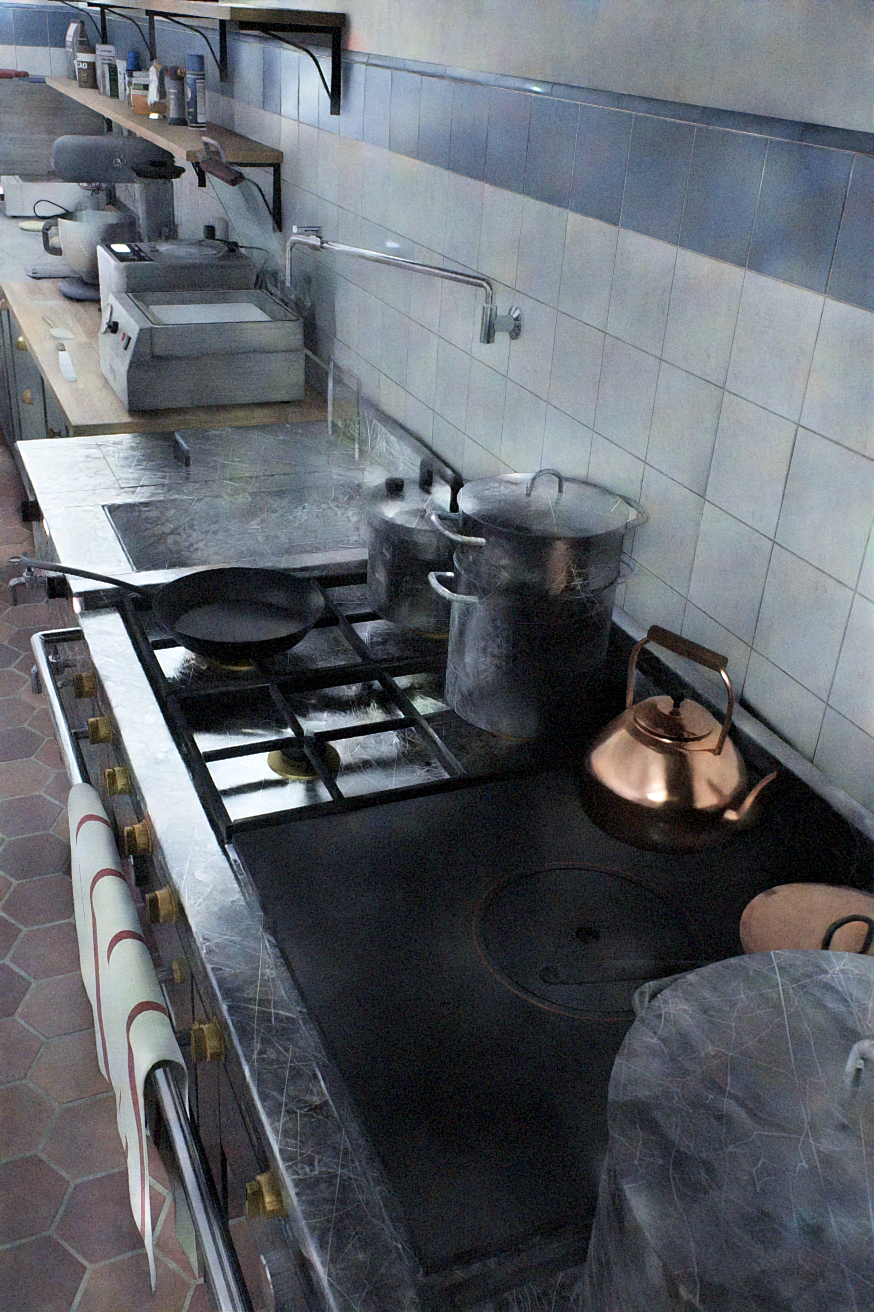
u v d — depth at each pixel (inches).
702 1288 23.60
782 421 57.14
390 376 102.14
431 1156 40.25
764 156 55.80
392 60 92.65
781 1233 24.55
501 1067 43.83
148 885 66.39
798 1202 25.18
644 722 55.58
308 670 69.00
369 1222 39.08
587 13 67.82
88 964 64.03
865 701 54.59
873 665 53.80
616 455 71.05
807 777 56.00
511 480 63.50
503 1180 39.59
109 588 76.88
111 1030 54.84
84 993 93.87
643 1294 25.62
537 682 62.14
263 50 121.71
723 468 61.81
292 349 110.51
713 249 60.12
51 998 93.20
